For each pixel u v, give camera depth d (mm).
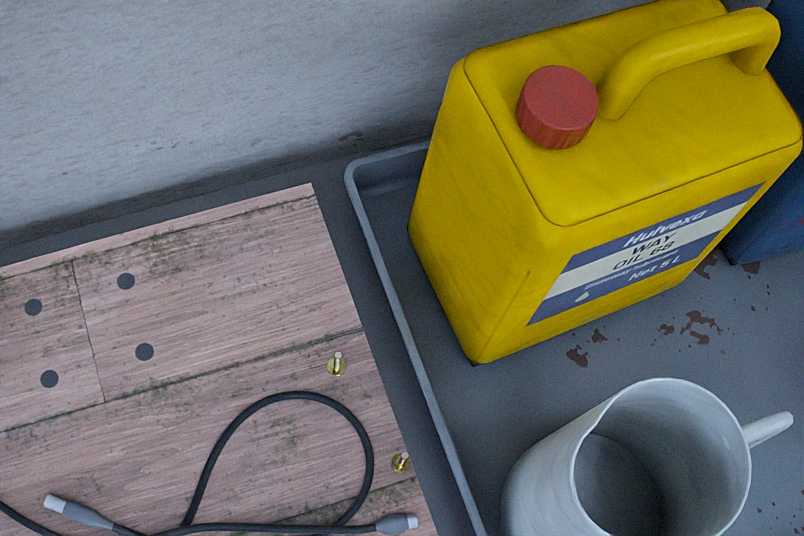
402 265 717
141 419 652
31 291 680
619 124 513
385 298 709
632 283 642
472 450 666
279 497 641
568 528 512
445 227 626
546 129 481
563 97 485
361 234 728
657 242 572
